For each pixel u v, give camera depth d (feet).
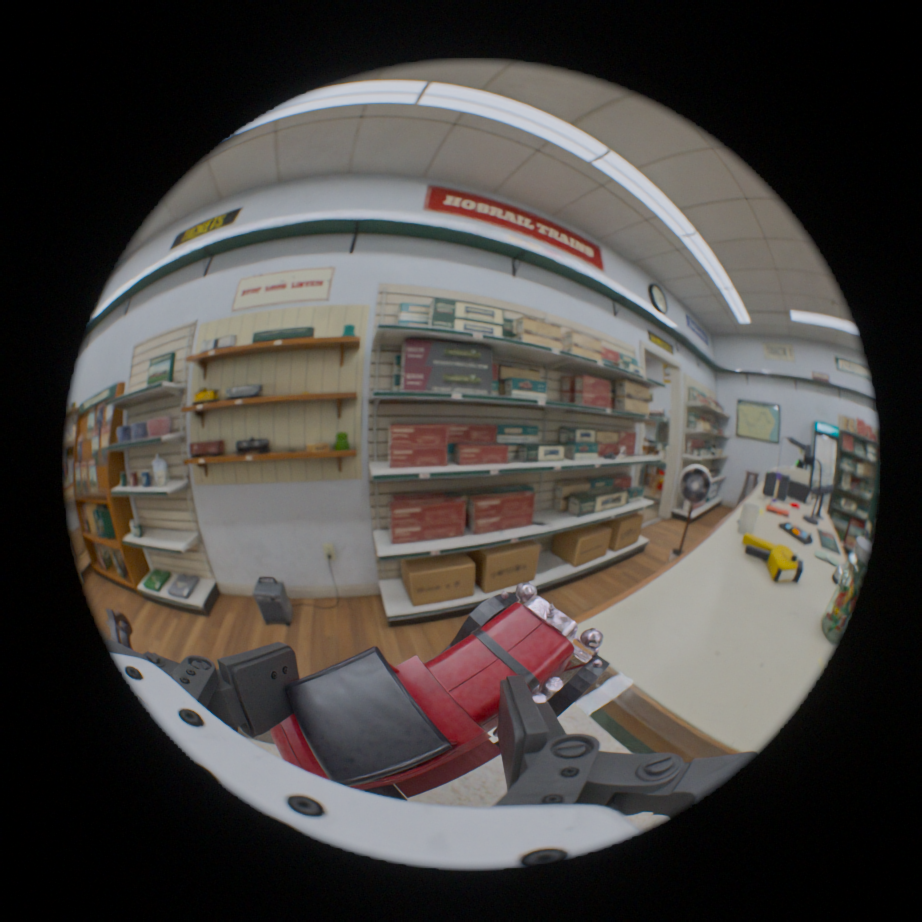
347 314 4.398
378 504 5.320
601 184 3.521
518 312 5.755
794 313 3.327
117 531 1.628
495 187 4.553
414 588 4.715
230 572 4.118
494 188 4.603
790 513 1.902
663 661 0.726
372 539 5.426
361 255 4.201
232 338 3.223
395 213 4.162
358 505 5.205
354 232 3.913
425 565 4.991
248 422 3.991
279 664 0.197
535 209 5.377
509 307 5.644
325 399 4.435
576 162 2.927
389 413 5.109
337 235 3.838
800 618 0.390
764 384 8.071
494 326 4.808
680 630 0.879
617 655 0.847
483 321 4.705
